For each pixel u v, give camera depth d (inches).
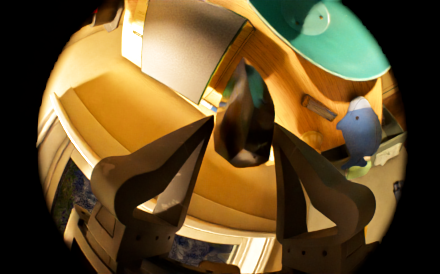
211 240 11.27
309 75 5.14
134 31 4.61
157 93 10.46
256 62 6.25
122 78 7.80
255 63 6.34
